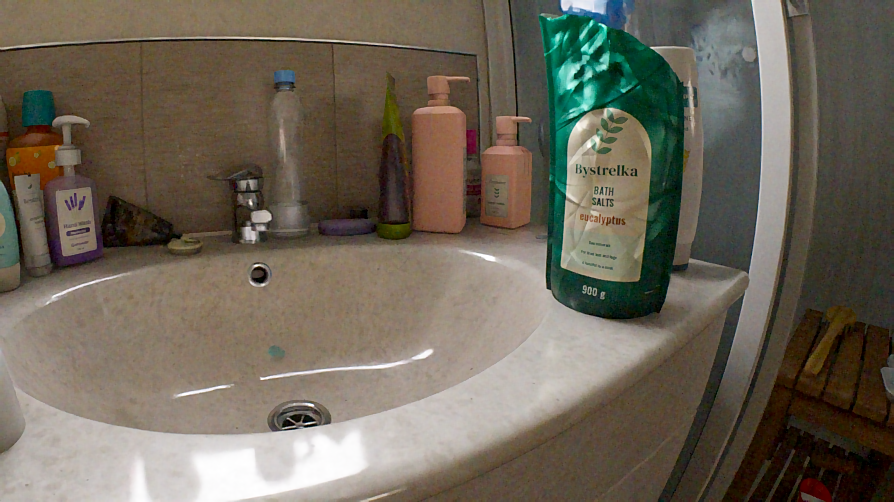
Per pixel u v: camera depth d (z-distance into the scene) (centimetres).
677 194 21.1
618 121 22.3
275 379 40.1
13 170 43.8
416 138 54.4
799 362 35.9
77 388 28.6
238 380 39.4
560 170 27.5
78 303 34.9
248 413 34.7
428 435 15.3
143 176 55.0
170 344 39.6
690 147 27.2
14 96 48.7
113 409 29.9
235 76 57.3
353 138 63.1
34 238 37.6
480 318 38.4
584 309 24.6
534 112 74.3
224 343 42.4
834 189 49.0
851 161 44.4
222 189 58.2
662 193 20.9
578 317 24.2
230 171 50.6
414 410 17.2
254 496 12.3
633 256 21.6
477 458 13.8
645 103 21.3
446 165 52.5
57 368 28.3
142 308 39.6
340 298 47.1
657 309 22.2
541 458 17.3
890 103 34.0
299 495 12.4
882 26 33.0
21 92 49.0
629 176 21.9
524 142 74.0
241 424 33.0
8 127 48.9
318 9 60.8
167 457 14.3
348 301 46.9
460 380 33.7
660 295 22.1
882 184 36.9
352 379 39.7
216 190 57.9
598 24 24.1
